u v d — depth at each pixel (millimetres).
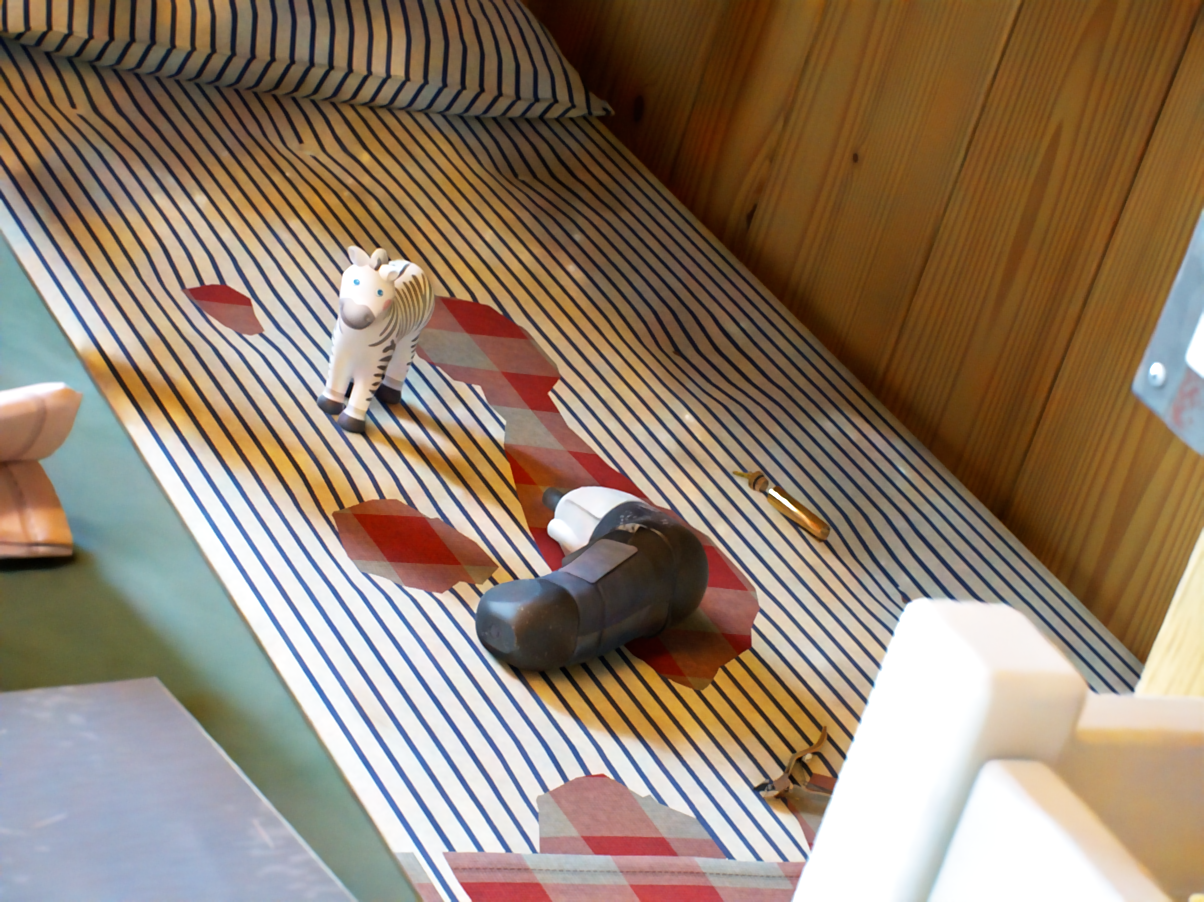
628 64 2835
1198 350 892
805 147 2593
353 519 1869
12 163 2151
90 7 2327
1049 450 2307
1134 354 2235
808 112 2593
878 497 2171
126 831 923
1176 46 2220
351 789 1013
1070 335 2300
